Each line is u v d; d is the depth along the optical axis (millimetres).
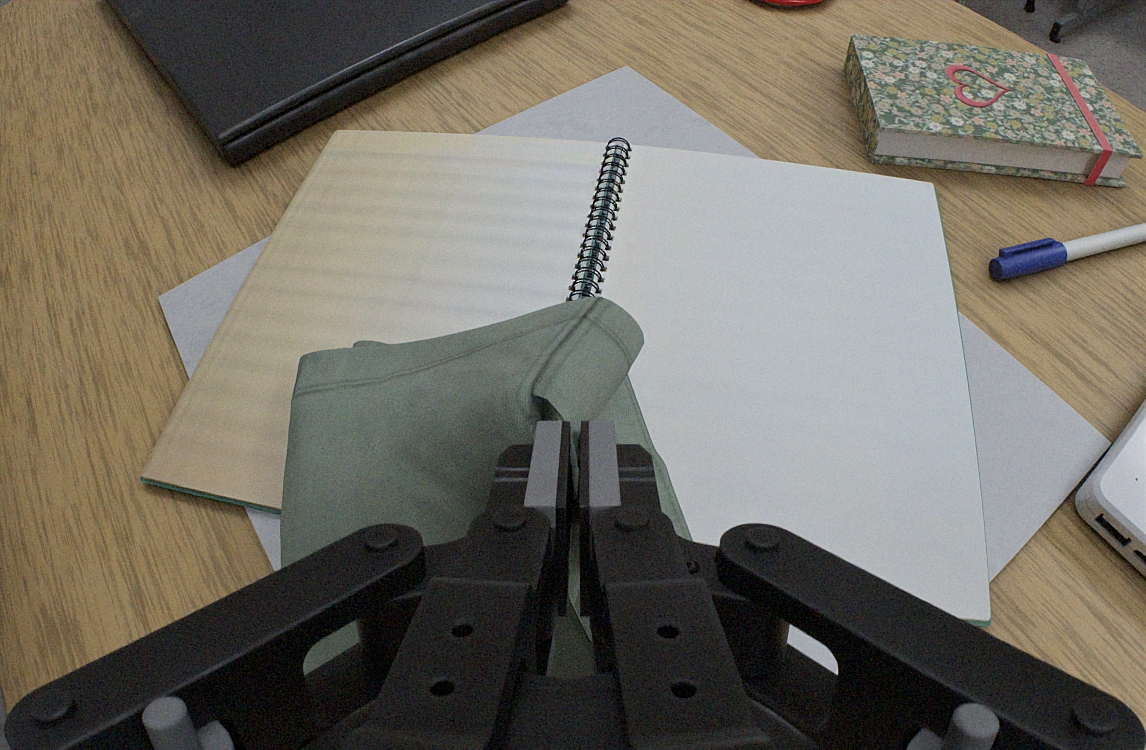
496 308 274
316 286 288
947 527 214
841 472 227
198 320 287
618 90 359
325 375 241
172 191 342
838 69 366
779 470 229
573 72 374
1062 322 262
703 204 300
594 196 304
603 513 109
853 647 81
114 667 75
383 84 371
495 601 81
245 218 325
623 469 134
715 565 104
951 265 283
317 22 385
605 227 294
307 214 315
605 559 98
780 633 98
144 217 332
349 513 191
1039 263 270
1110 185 305
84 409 267
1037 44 1677
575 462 140
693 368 253
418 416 186
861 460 229
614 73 368
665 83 364
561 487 119
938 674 73
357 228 306
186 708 71
